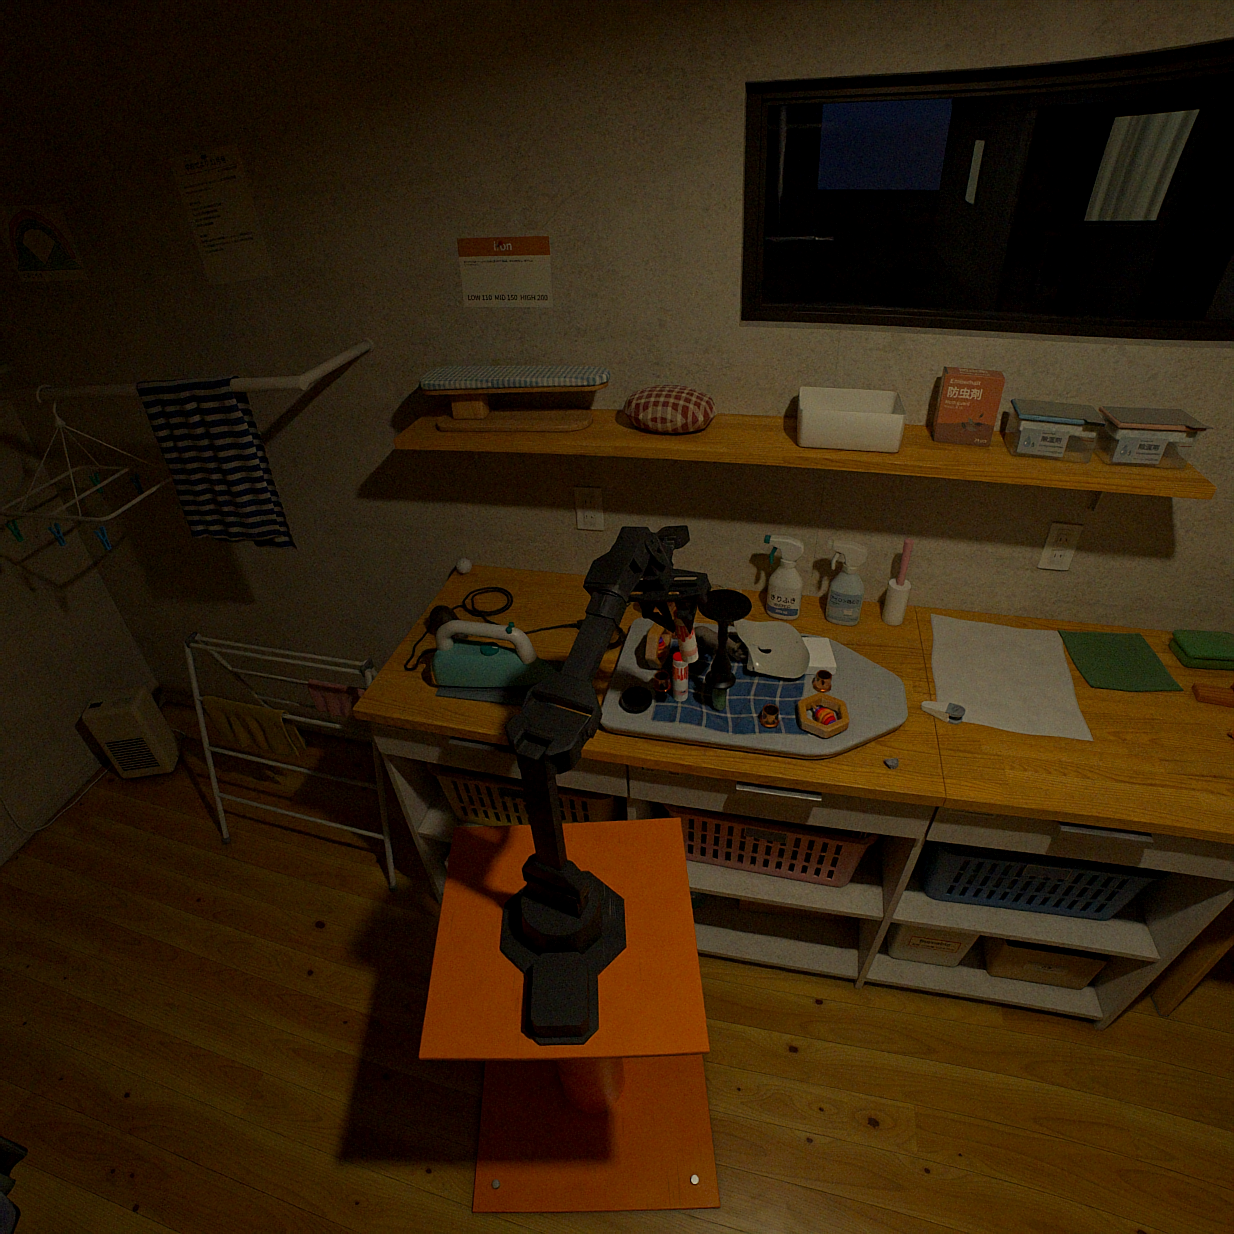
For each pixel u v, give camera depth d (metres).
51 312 1.811
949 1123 1.421
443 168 1.340
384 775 2.434
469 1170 1.420
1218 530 1.329
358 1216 1.357
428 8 1.172
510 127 1.263
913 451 1.284
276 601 2.258
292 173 1.418
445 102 1.263
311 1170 1.430
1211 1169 1.327
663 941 1.081
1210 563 1.372
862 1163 1.376
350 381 1.696
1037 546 1.466
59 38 1.369
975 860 1.380
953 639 1.523
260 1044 1.665
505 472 1.735
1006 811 1.156
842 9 1.027
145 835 2.247
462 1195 1.381
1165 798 1.119
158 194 1.522
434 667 1.483
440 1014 1.001
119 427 1.999
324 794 2.373
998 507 1.443
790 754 1.273
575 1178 1.388
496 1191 1.375
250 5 1.240
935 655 1.483
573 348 1.502
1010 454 1.254
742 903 1.834
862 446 1.285
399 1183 1.404
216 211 1.511
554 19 1.137
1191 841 1.113
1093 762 1.200
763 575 1.709
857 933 1.765
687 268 1.341
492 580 1.860
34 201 1.617
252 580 2.232
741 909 1.853
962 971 1.645
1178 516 1.337
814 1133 1.433
